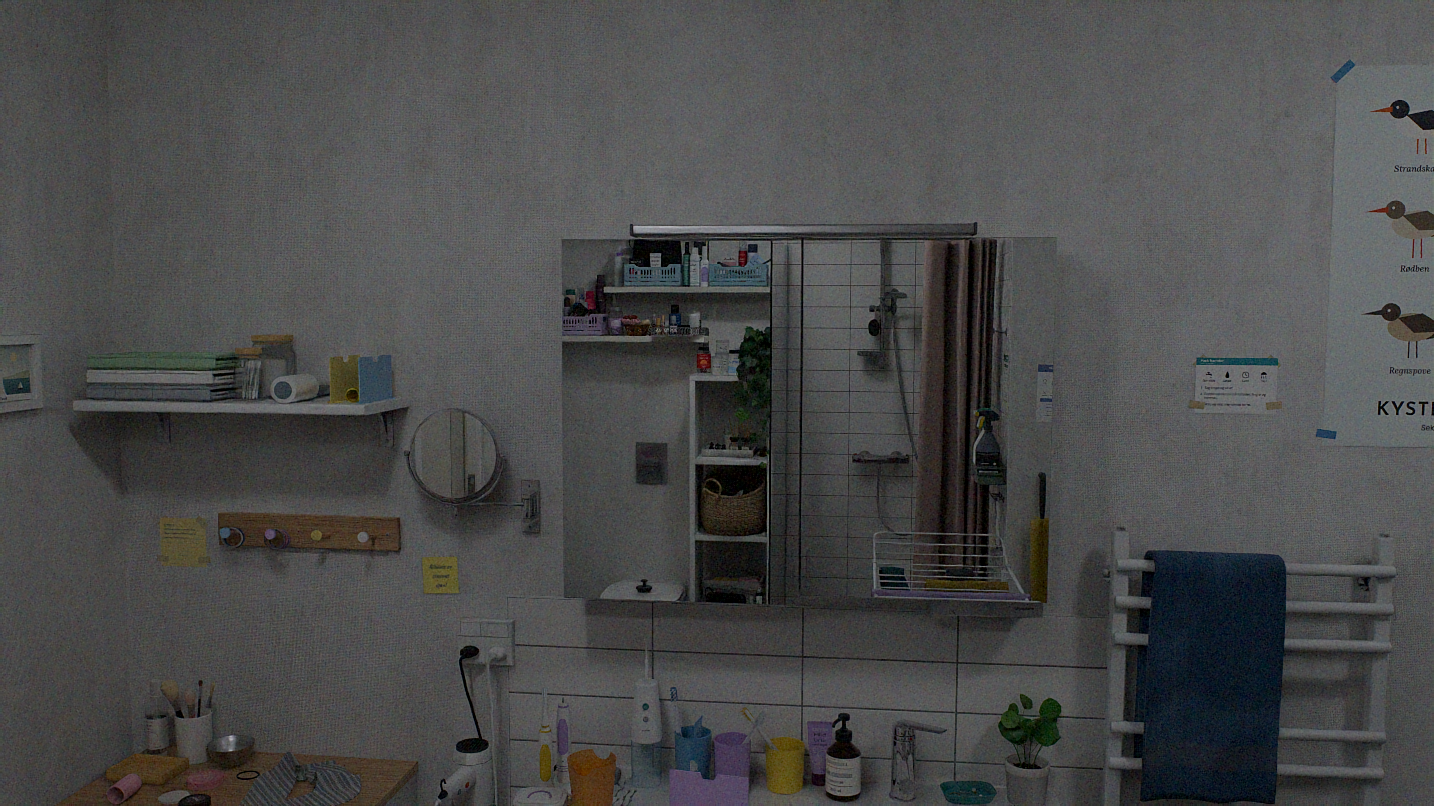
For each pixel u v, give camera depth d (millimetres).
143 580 2481
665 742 2358
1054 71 2163
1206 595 2102
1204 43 2125
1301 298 2138
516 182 2309
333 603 2429
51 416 2249
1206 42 2124
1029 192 2186
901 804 2199
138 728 2511
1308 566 2089
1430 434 2126
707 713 2342
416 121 2326
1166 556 2102
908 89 2199
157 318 2430
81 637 2343
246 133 2373
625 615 2347
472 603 2390
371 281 2364
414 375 2367
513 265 2323
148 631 2489
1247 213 2139
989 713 2270
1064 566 2231
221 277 2404
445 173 2326
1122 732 2155
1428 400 2122
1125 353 2186
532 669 2381
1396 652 2165
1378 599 2091
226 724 2483
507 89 2297
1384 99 2092
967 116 2189
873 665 2291
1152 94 2144
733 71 2238
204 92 2378
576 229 2301
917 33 2189
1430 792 2177
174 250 2413
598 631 2357
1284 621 2086
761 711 2327
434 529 2388
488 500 2368
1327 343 2137
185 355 2214
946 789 2250
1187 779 2130
